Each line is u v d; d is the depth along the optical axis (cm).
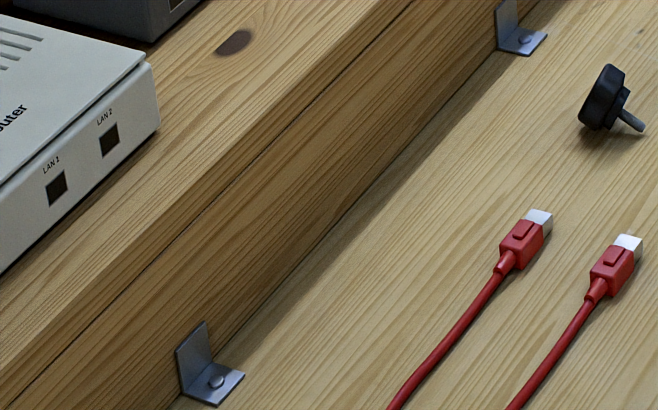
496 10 116.1
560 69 114.9
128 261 90.4
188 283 94.8
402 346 96.9
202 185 94.2
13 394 85.2
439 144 110.4
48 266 89.6
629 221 102.5
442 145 110.3
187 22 105.6
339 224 105.6
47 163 90.3
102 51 95.8
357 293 100.7
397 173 108.7
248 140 96.8
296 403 94.6
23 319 86.7
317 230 104.0
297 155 100.9
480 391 93.5
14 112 92.4
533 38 117.6
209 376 96.6
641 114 110.2
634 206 103.5
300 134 100.8
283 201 100.6
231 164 96.0
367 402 93.9
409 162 109.4
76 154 91.9
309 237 103.5
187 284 94.8
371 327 98.4
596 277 97.7
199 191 94.1
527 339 96.1
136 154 96.0
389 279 101.3
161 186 93.5
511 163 108.0
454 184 107.2
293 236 102.1
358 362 96.4
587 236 102.0
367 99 105.8
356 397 94.3
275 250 100.9
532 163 107.8
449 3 111.5
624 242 99.5
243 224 97.9
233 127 96.8
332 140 103.6
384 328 98.2
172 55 103.0
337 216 105.5
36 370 86.2
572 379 93.4
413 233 104.1
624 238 99.8
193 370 96.2
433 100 112.1
